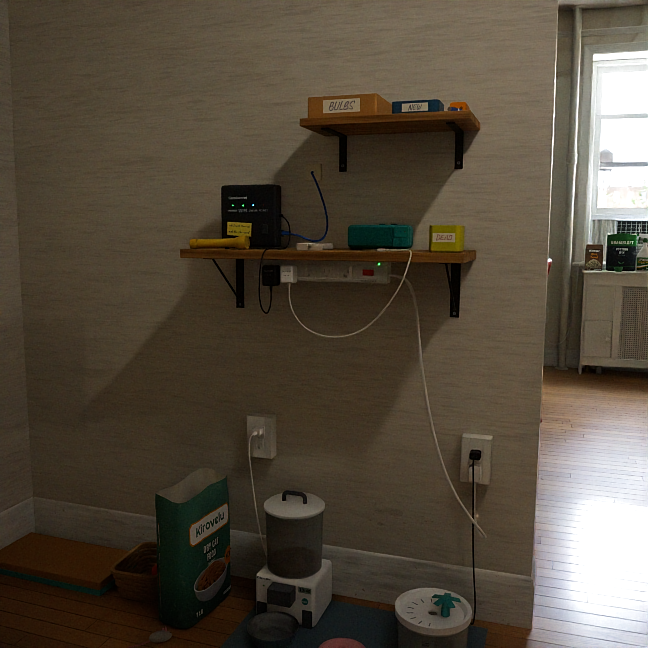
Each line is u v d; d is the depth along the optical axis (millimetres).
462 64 1662
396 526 1869
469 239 1709
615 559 2152
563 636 1739
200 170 1927
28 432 2249
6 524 2160
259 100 1844
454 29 1658
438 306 1756
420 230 1747
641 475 2901
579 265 5073
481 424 1757
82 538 2222
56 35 2028
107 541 2190
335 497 1917
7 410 2157
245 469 2000
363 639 1725
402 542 1869
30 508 2259
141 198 2001
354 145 1775
